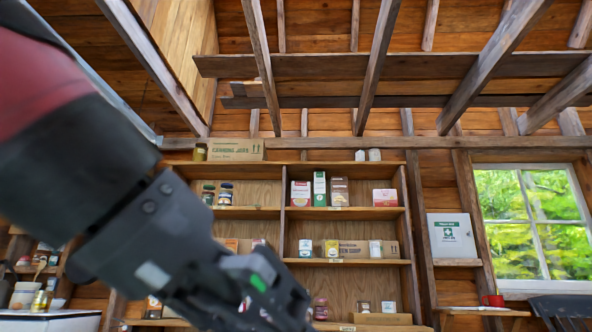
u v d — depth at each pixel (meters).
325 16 2.623
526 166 2.337
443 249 2.043
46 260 2.164
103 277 0.174
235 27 2.698
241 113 2.685
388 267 1.984
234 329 0.253
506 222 2.187
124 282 0.173
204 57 1.814
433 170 2.394
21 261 2.146
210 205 2.014
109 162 0.163
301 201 1.992
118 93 2.159
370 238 2.065
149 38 1.639
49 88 0.154
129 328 1.570
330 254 1.794
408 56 1.771
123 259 0.167
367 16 2.608
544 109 2.065
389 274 1.970
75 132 0.156
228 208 1.908
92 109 0.167
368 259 1.750
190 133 2.633
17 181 0.146
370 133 2.547
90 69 1.406
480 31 2.620
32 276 2.232
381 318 1.641
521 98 2.115
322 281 1.975
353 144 2.300
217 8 2.632
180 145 2.370
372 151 2.052
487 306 1.855
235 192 2.239
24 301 1.875
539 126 2.141
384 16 1.385
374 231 2.081
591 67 1.714
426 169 2.401
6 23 0.149
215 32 2.666
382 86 2.030
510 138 2.255
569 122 2.382
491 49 1.616
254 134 2.441
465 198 2.211
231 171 2.124
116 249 0.165
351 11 2.595
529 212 2.206
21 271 2.103
